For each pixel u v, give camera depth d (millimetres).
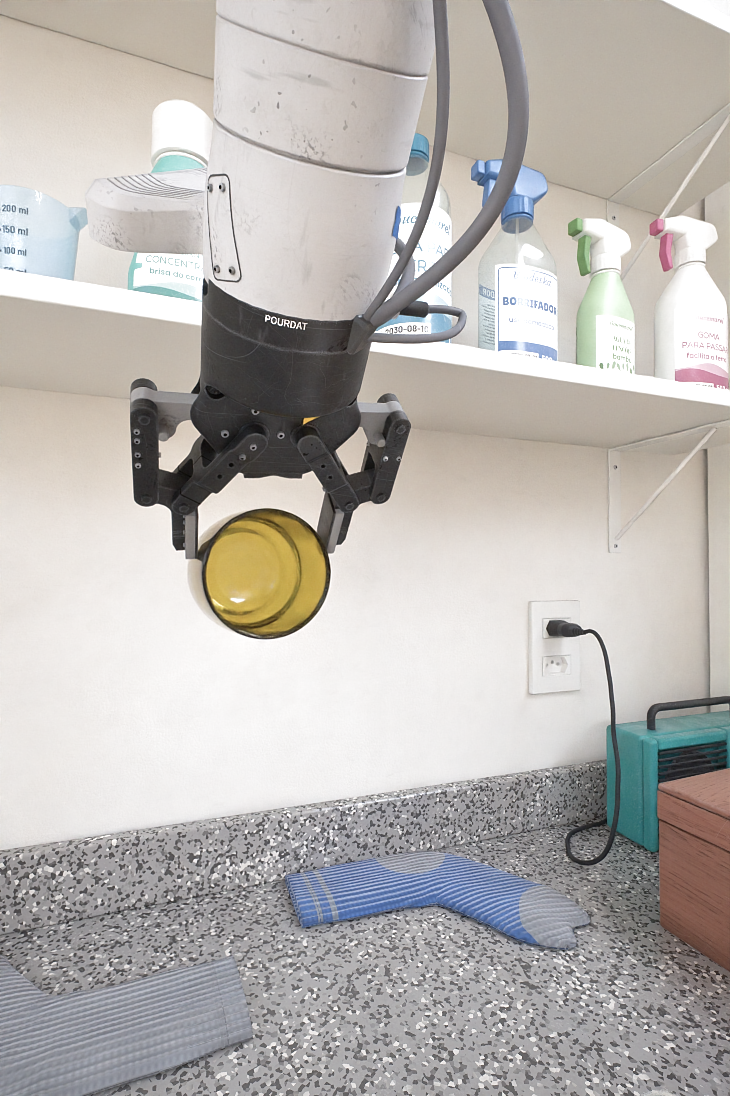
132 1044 386
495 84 635
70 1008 416
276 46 161
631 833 690
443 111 169
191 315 404
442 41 159
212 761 613
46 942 505
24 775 549
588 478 809
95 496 578
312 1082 371
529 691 759
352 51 161
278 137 175
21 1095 351
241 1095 361
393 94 174
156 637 596
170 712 599
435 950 498
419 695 704
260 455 285
